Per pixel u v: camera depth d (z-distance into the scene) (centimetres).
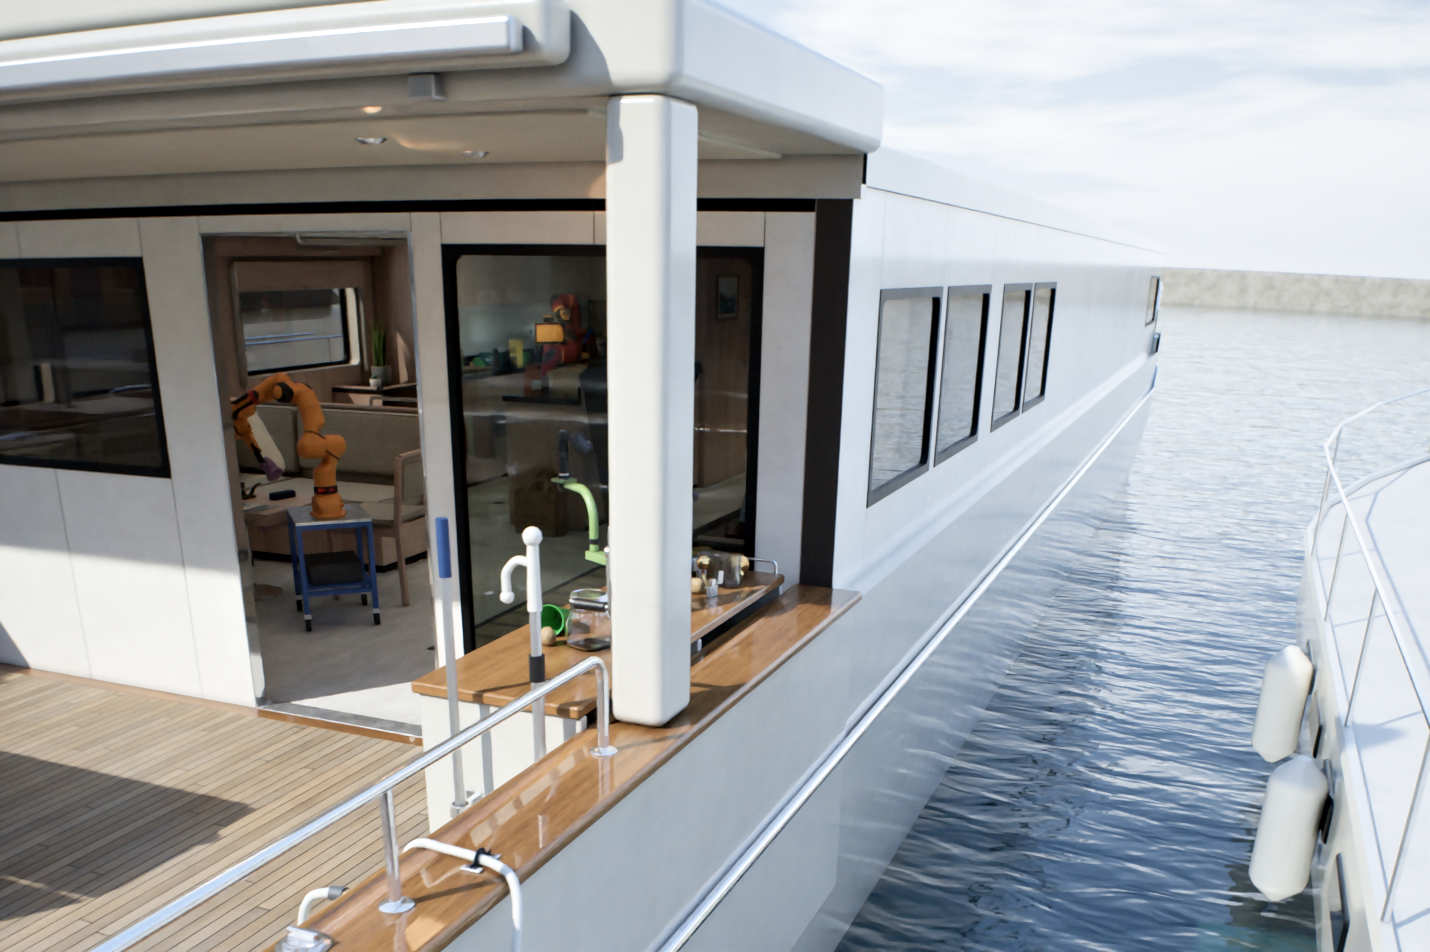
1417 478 983.8
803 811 395.1
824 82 301.2
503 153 360.0
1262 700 656.8
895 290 420.8
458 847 228.2
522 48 223.7
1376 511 910.6
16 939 349.3
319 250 872.7
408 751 486.5
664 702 282.9
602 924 263.8
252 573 698.4
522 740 291.2
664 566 270.2
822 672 388.4
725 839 328.9
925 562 502.0
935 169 437.8
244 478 799.9
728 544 441.4
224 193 443.6
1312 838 503.0
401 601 692.5
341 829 420.4
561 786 254.9
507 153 359.9
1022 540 734.7
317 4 255.7
